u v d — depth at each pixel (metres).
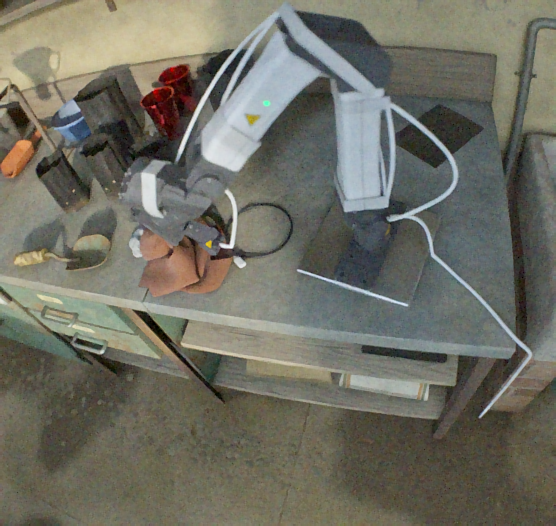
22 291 1.028
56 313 1.091
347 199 0.642
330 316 0.728
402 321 0.695
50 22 1.072
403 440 1.302
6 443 1.548
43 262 0.956
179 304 0.805
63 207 1.009
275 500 1.272
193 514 1.285
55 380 1.694
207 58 1.084
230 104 0.513
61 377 1.697
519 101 0.909
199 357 1.316
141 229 0.914
